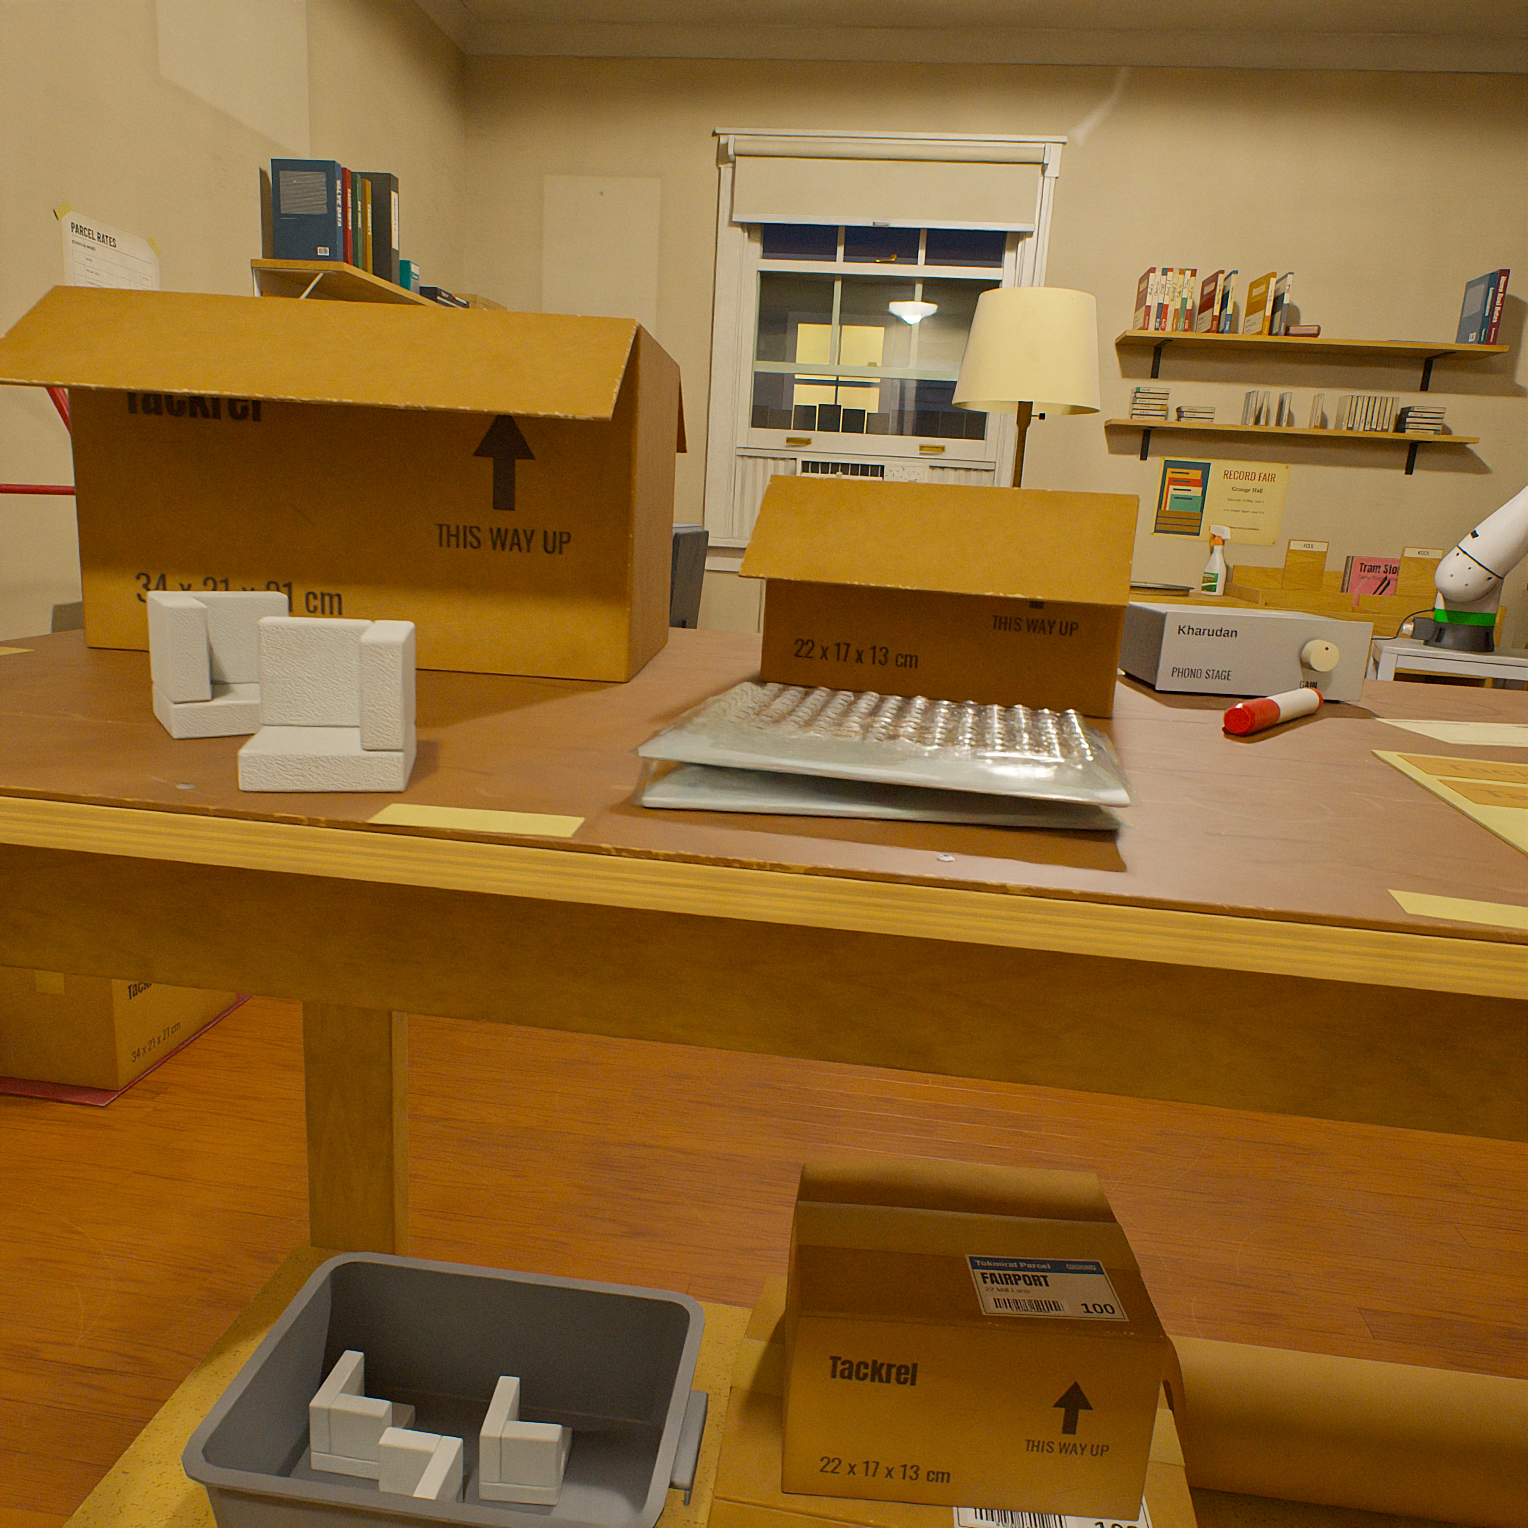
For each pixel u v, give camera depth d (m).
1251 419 3.625
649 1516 0.712
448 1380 0.930
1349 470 3.718
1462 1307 1.487
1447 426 3.653
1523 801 0.514
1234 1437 0.849
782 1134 1.795
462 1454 0.821
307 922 0.486
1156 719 0.687
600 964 0.473
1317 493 3.745
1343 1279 1.528
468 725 0.550
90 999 1.758
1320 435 3.608
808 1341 0.664
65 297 0.643
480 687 0.654
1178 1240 1.590
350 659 0.449
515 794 0.432
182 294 0.649
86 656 0.676
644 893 0.380
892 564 0.644
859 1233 0.730
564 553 0.680
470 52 3.775
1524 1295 1.519
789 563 0.657
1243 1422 0.851
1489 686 3.413
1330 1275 1.535
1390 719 0.737
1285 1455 0.844
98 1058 1.779
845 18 3.507
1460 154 3.487
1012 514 0.651
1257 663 0.784
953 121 3.645
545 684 0.677
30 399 2.059
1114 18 3.392
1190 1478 0.859
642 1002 0.474
